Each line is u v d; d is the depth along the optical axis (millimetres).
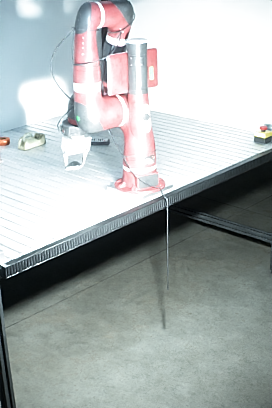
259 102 3671
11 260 2388
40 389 2946
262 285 3760
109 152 3467
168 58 4000
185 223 4562
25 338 3327
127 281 3849
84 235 2593
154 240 4333
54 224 2659
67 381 3000
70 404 2847
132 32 4124
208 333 3335
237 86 3736
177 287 3771
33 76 3936
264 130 3553
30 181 3108
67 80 4133
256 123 3725
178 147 3517
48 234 2575
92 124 2765
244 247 4206
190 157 3366
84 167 3271
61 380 3007
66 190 2996
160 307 3579
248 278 3840
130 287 3784
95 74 2697
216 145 3537
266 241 3845
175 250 4195
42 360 3152
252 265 3983
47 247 2479
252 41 3583
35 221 2690
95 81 2707
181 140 3628
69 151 2974
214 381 2973
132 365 3106
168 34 3946
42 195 2949
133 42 2717
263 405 2799
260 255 4099
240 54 3659
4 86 3802
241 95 3736
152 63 2859
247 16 3554
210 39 3760
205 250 4184
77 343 3282
